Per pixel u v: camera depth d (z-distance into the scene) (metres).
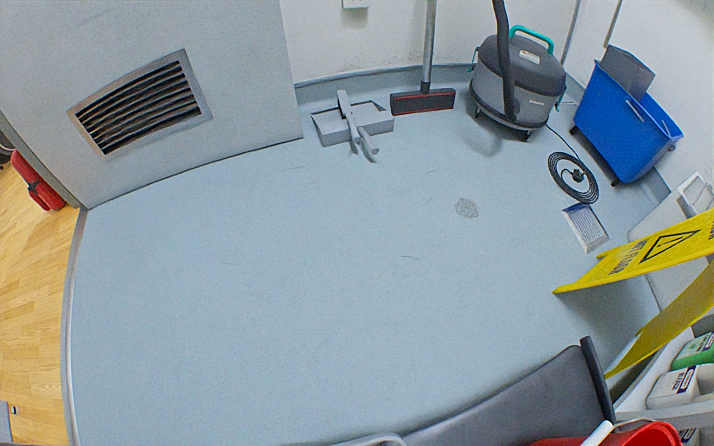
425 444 0.343
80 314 0.586
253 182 0.815
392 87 1.024
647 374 0.344
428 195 0.776
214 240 0.717
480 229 0.718
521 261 0.666
